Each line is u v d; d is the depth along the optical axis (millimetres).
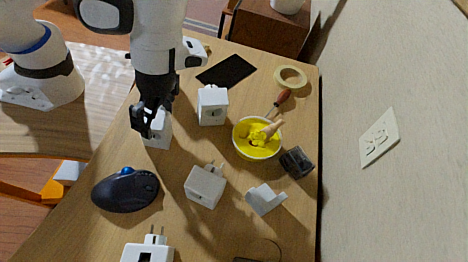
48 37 426
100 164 405
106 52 725
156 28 313
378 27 560
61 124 497
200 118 549
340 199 466
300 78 810
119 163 426
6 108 475
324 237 458
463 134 242
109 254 309
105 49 732
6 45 383
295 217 481
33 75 449
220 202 455
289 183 541
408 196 290
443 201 229
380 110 447
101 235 322
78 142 486
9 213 769
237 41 1047
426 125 313
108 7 268
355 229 370
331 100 720
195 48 407
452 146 252
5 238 723
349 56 689
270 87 748
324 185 566
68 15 1648
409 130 346
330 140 630
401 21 464
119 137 468
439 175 254
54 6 1661
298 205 505
